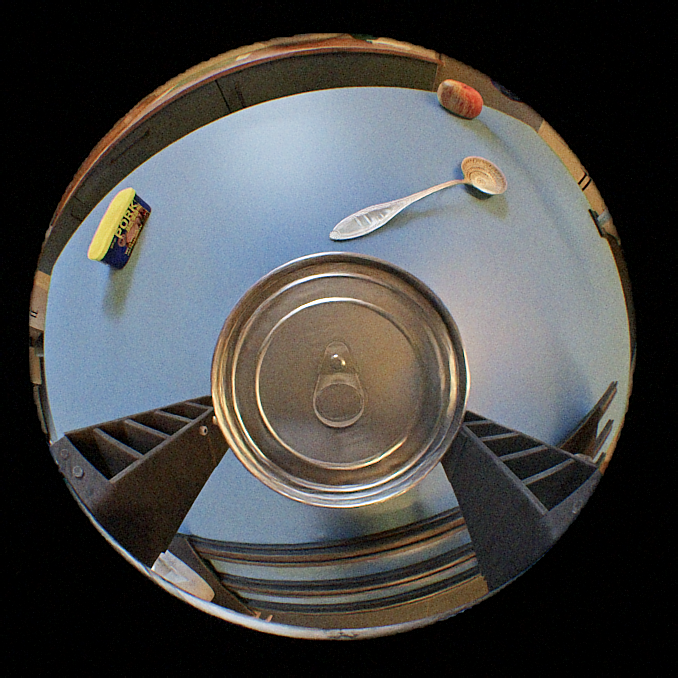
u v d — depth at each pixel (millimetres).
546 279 177
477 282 181
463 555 133
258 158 210
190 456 55
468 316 178
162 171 225
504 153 199
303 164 205
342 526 163
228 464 175
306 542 162
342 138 208
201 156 220
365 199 195
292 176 203
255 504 170
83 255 224
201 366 186
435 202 192
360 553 140
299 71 269
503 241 184
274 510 168
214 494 172
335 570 156
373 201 195
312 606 141
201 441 62
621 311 157
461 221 188
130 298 200
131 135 235
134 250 208
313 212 196
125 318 198
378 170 199
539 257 180
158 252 204
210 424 67
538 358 169
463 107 181
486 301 179
